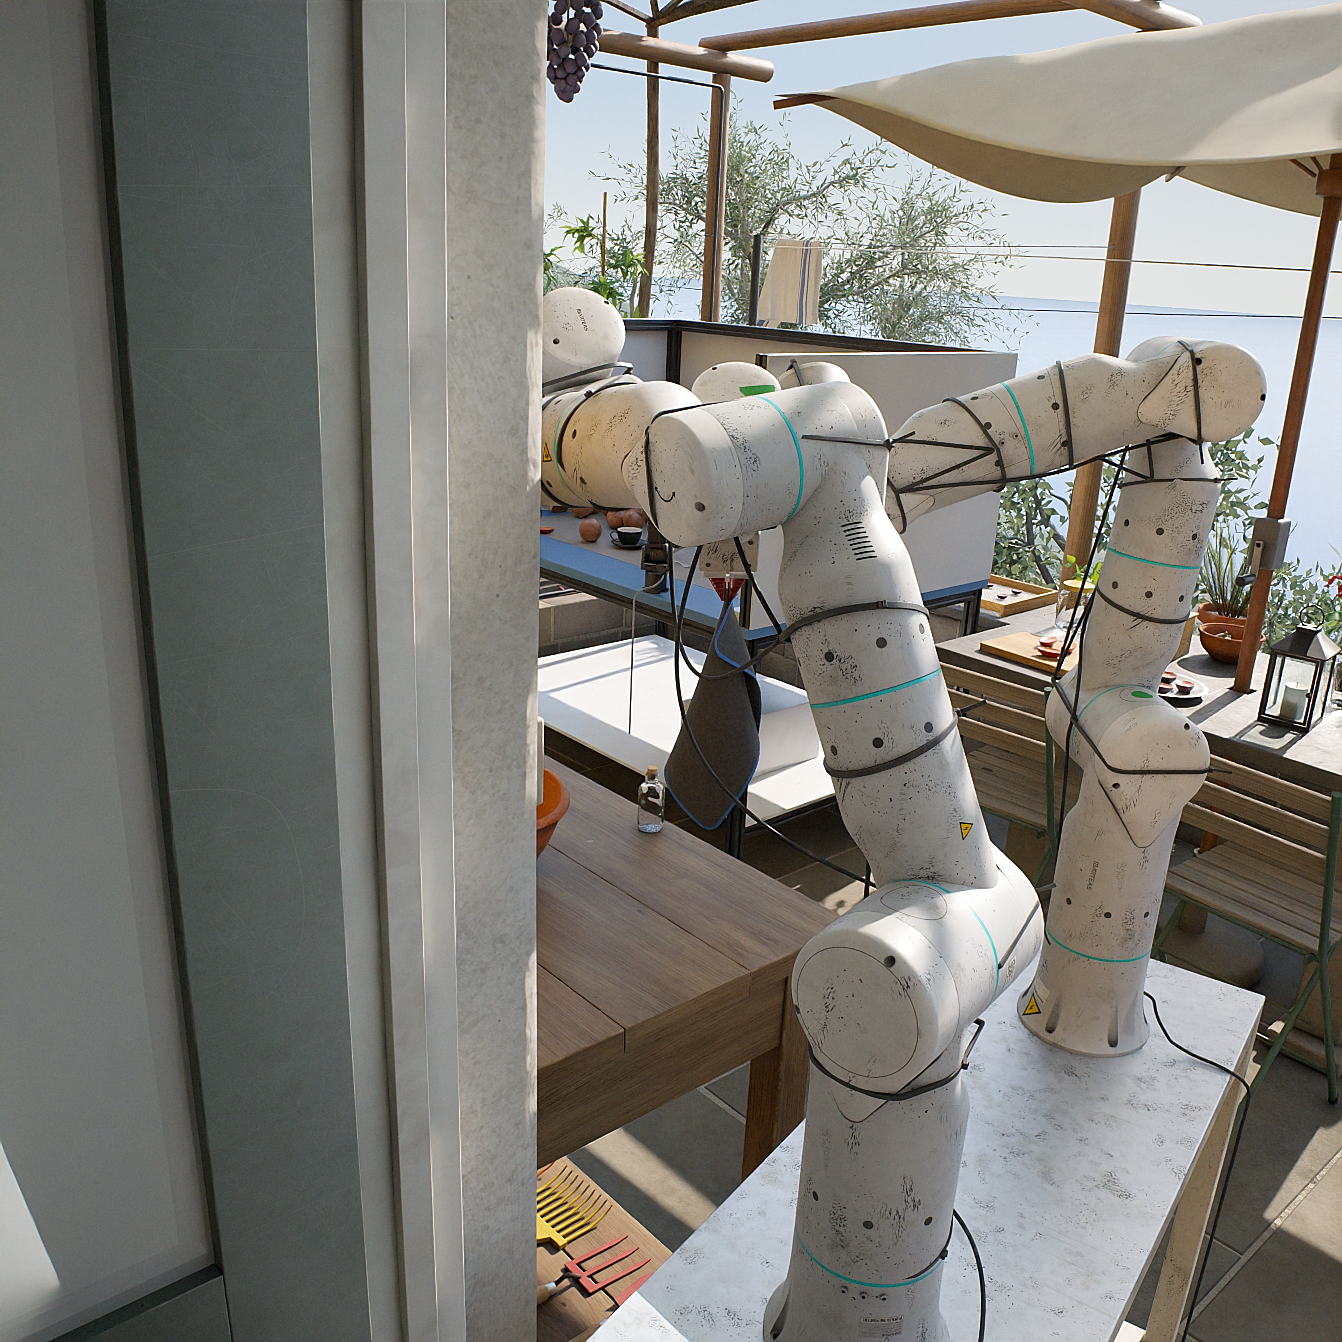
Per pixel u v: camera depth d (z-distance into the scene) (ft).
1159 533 4.308
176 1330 2.556
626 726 13.059
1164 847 4.456
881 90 8.164
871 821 2.981
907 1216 2.965
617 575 11.745
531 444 2.976
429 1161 3.072
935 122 7.852
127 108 1.866
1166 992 5.093
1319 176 8.478
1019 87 7.899
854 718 2.946
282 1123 2.602
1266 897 8.274
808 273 15.811
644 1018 4.558
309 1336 2.818
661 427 2.876
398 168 2.307
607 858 5.774
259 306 2.098
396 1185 3.048
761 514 2.936
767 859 11.942
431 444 2.566
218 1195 2.538
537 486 3.033
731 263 27.371
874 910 2.859
